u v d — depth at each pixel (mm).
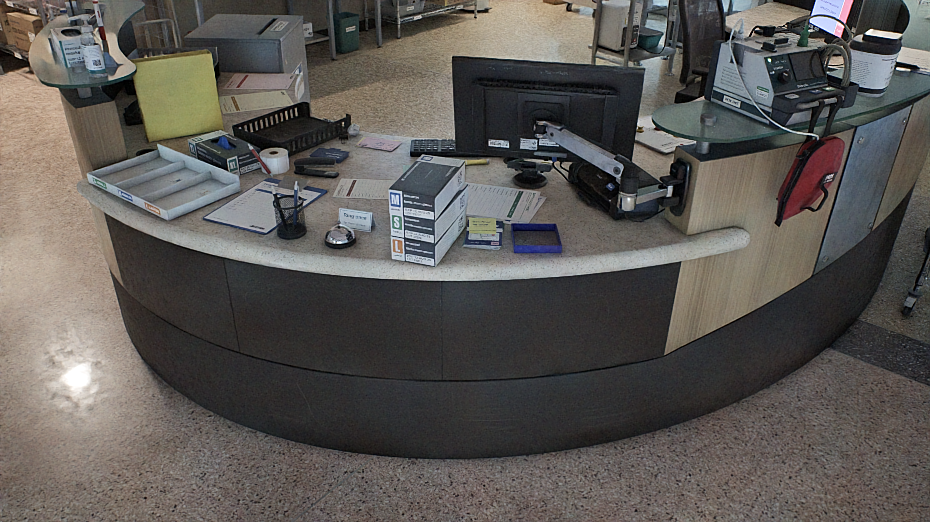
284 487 2239
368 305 2054
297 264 1951
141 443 2389
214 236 2028
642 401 2370
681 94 4070
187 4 5692
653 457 2367
